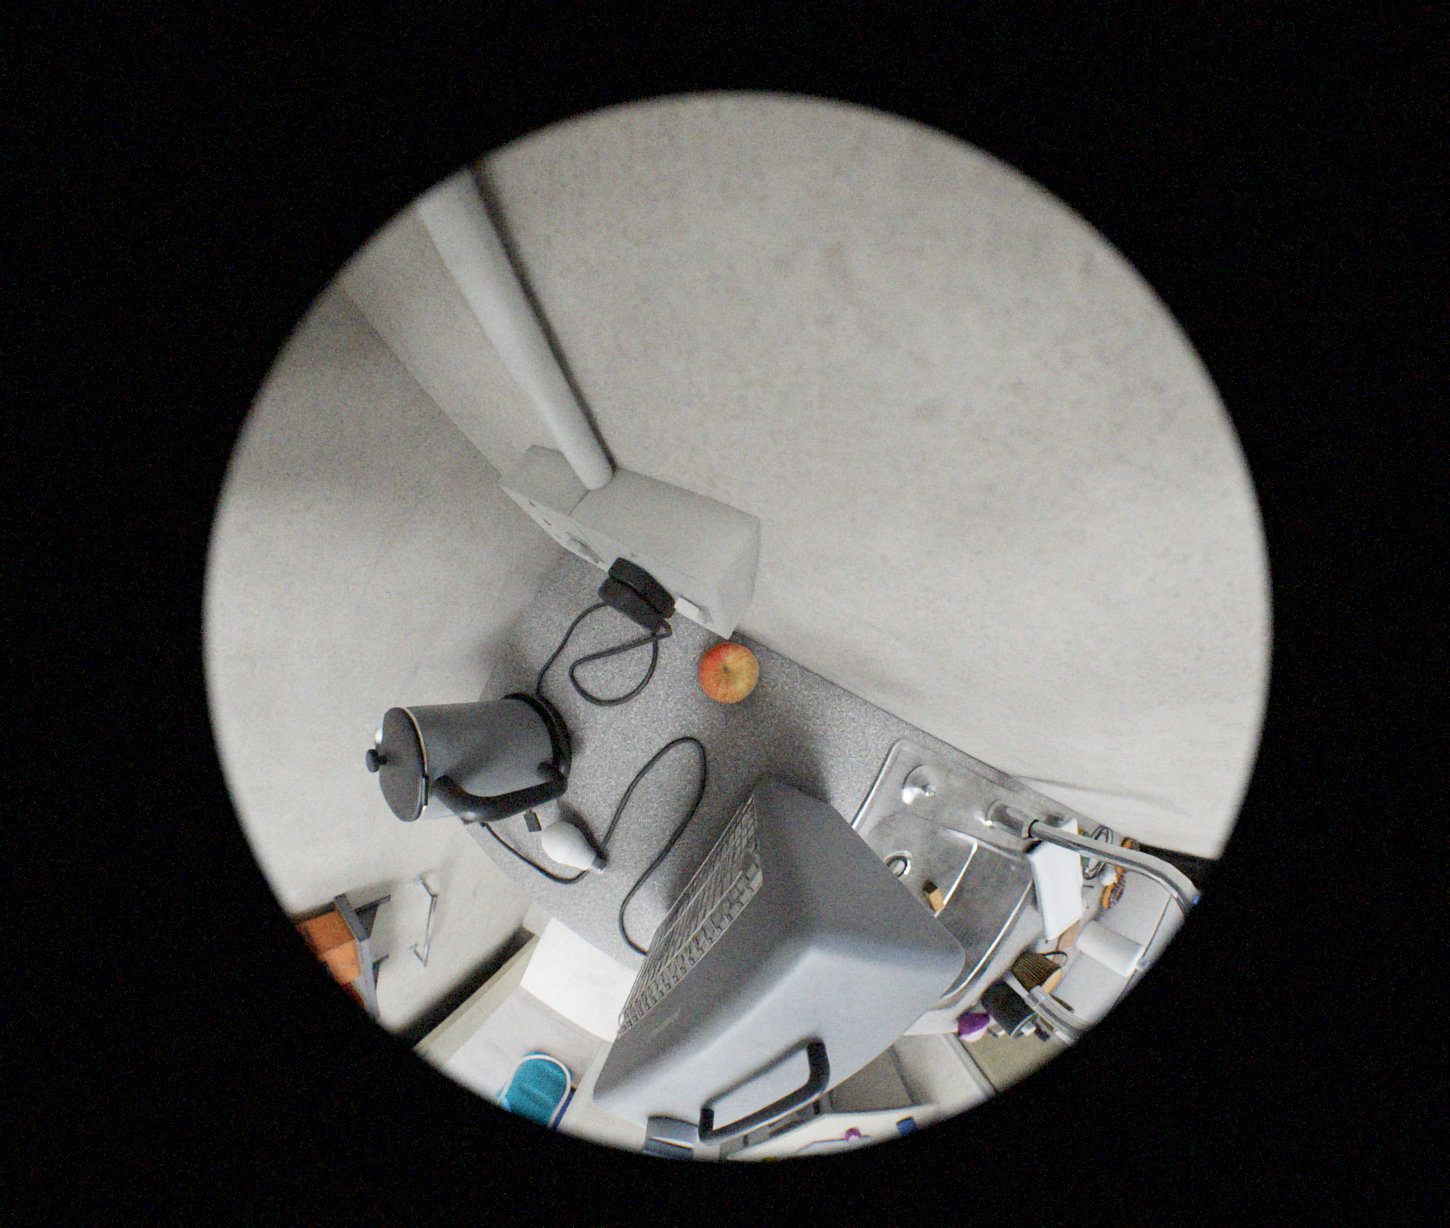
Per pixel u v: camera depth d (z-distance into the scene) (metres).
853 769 0.324
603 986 0.722
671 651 0.375
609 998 0.687
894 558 0.100
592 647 0.380
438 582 0.254
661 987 0.103
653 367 0.069
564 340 0.064
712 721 0.348
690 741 0.335
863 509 0.088
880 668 0.217
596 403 0.096
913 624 0.133
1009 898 0.238
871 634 0.172
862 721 0.341
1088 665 0.065
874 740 0.333
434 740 0.155
